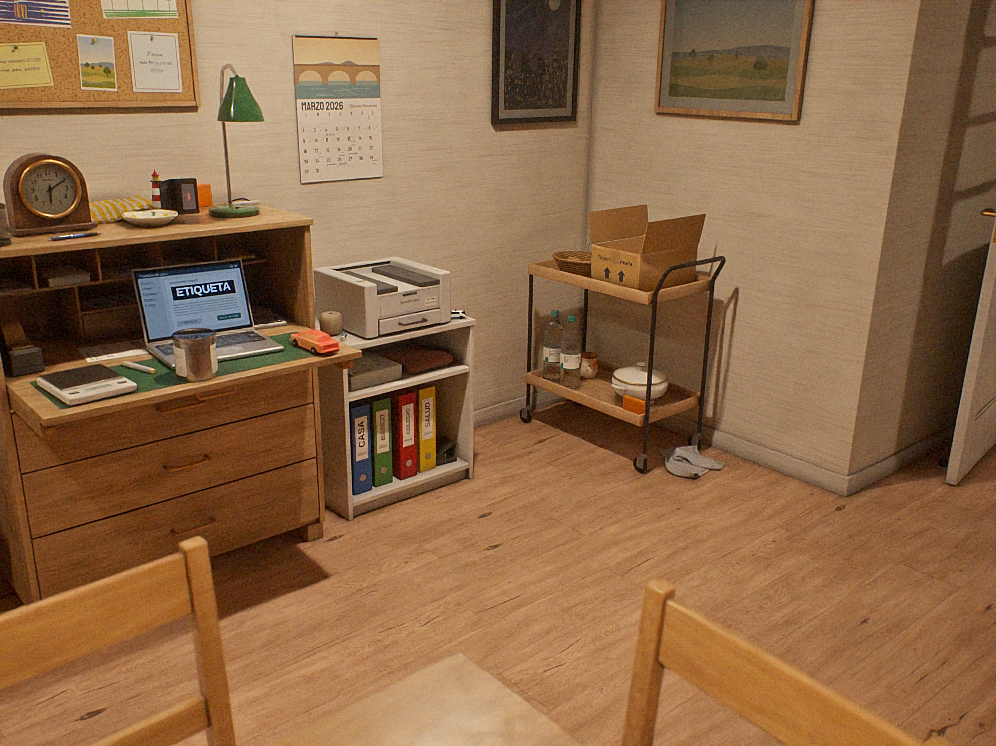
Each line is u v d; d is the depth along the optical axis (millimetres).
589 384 4024
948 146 3346
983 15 3259
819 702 1035
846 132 3237
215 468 2817
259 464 2913
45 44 2646
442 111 3586
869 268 3270
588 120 4101
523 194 3963
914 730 2299
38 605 1172
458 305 3884
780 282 3551
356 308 3135
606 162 4097
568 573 2957
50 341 2733
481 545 3118
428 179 3623
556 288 4238
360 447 3267
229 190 2864
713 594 2855
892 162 3136
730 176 3626
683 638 1181
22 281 2672
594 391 3940
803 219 3425
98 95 2767
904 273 3381
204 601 1315
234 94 2563
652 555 3072
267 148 3160
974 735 2289
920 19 3000
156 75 2856
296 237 2856
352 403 3326
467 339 3433
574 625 2688
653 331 3481
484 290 3957
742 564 3027
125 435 2609
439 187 3667
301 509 3061
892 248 3275
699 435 3852
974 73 3328
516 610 2756
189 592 1304
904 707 2379
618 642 2613
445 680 1259
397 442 3390
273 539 3141
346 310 3188
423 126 3546
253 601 2786
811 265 3438
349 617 2712
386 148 3464
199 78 2955
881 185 3180
